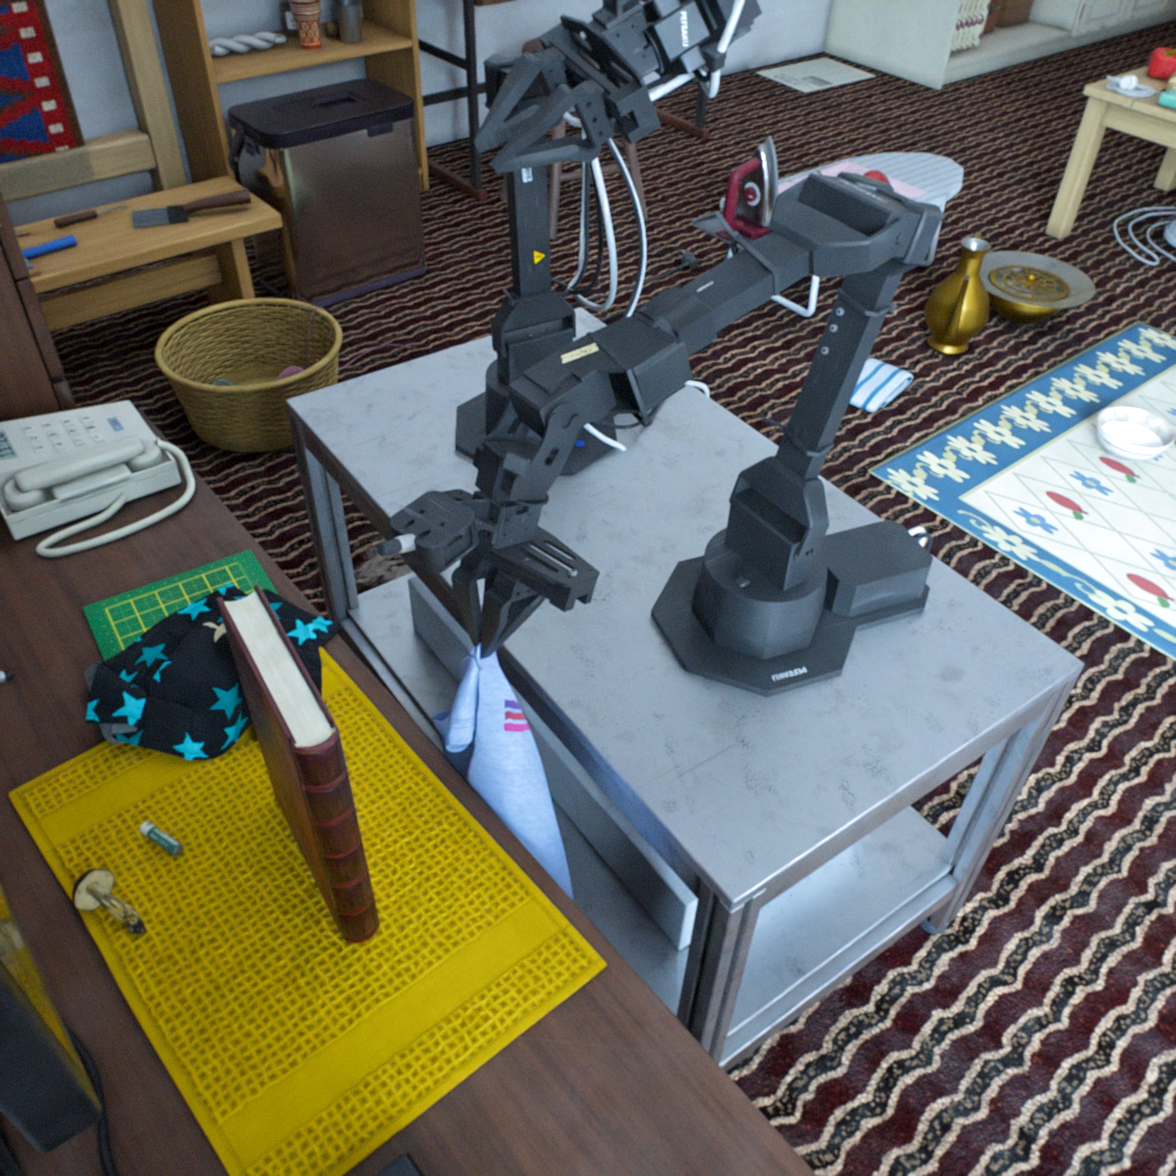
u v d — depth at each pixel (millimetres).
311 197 2460
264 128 2347
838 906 1267
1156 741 1667
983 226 3130
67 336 2503
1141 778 1611
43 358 1299
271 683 693
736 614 1023
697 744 976
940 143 3645
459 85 3426
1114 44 4670
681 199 3209
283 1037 757
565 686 1025
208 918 825
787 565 992
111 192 2916
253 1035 758
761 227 2523
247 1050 750
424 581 1200
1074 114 3927
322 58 2780
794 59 4327
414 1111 722
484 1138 713
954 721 1005
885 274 864
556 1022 775
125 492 1200
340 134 2421
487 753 896
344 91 2550
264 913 830
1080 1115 1235
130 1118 715
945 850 1308
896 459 2219
